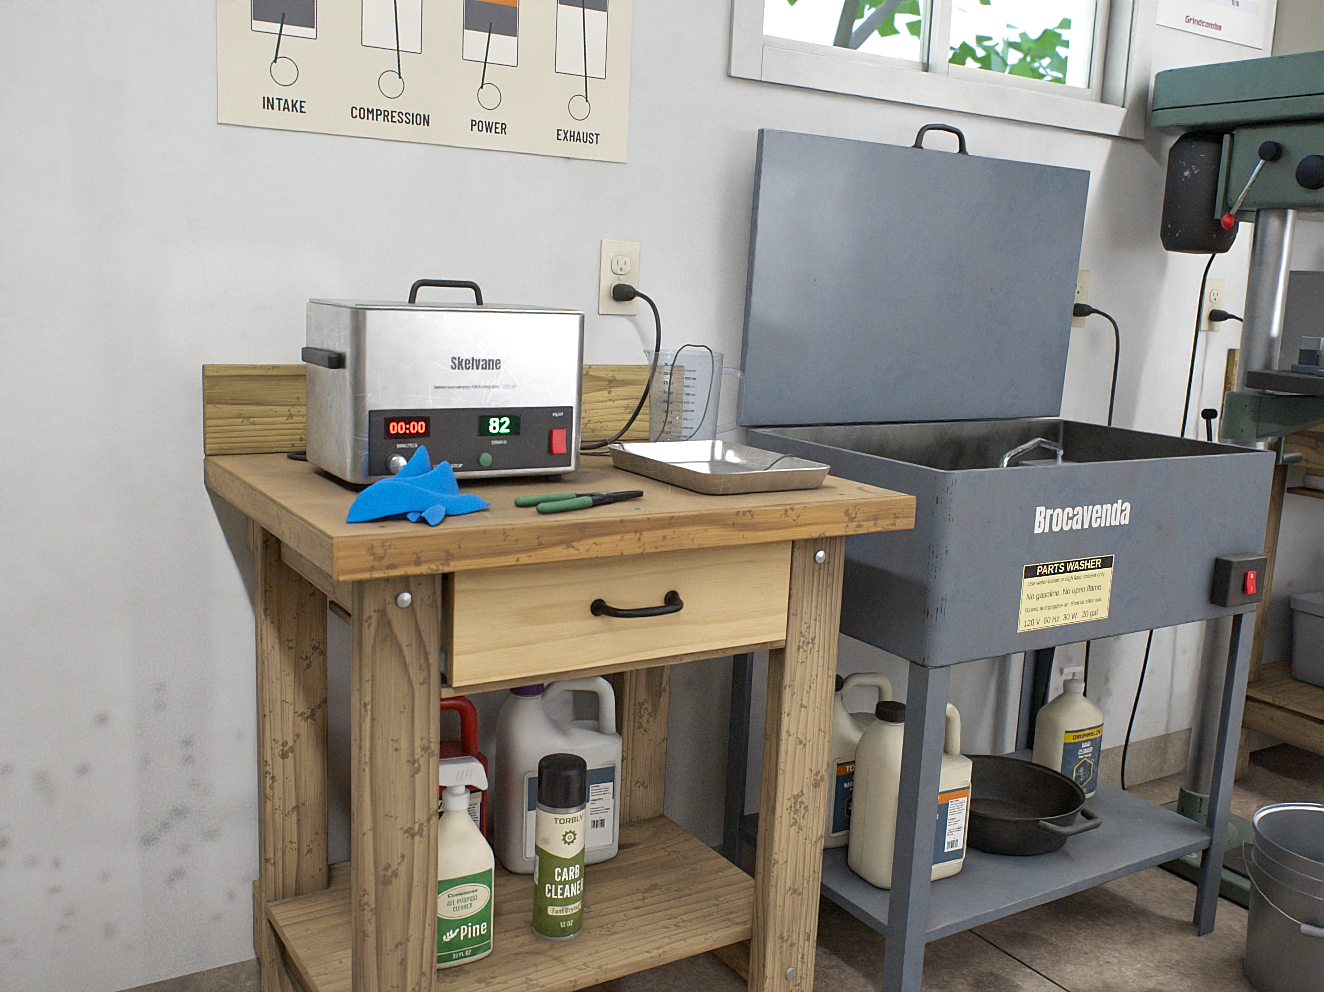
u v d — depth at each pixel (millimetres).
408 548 1230
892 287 2185
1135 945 2188
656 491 1535
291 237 1676
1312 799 2871
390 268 1756
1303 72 2196
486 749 1972
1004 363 2372
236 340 1661
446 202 1783
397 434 1424
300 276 1692
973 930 2217
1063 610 1859
